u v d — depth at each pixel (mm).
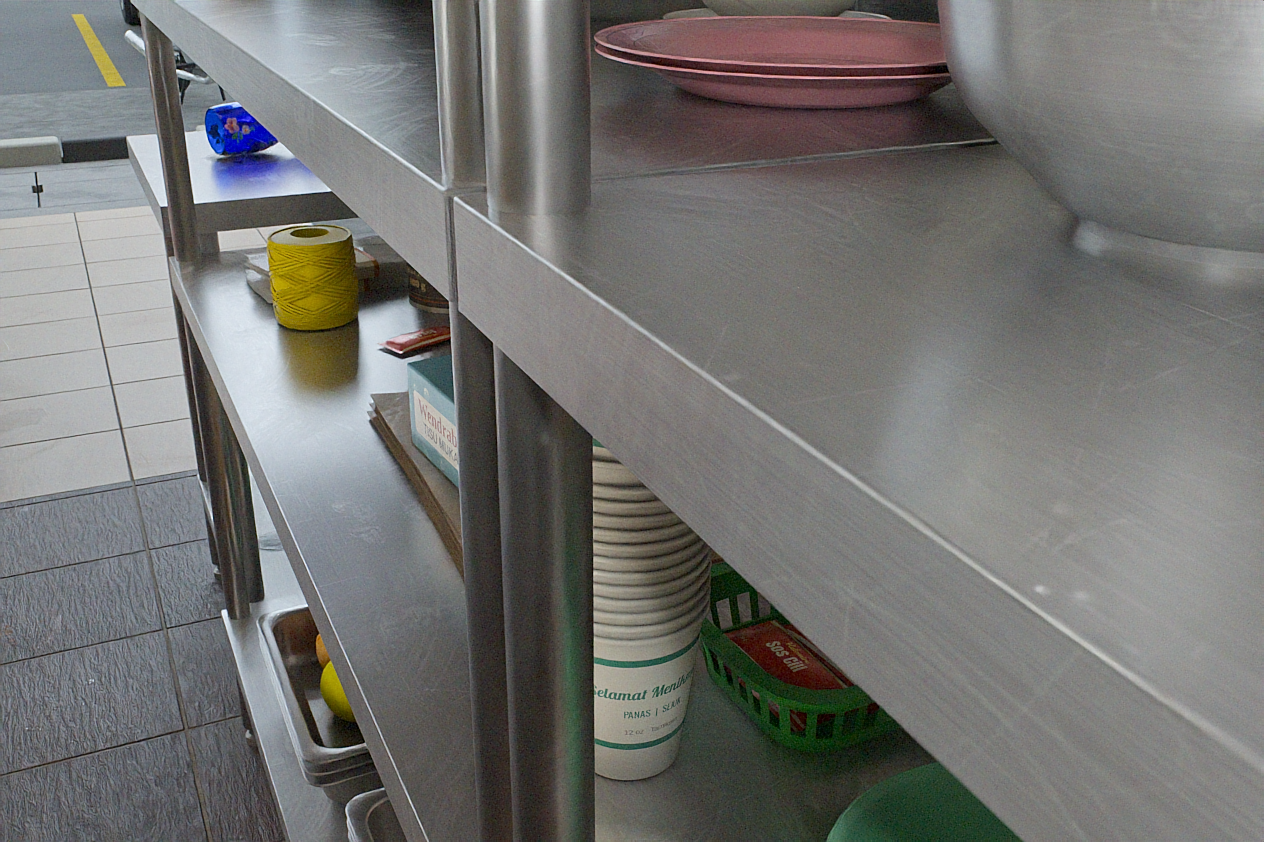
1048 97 297
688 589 598
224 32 806
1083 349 262
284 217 1610
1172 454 214
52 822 1673
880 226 356
